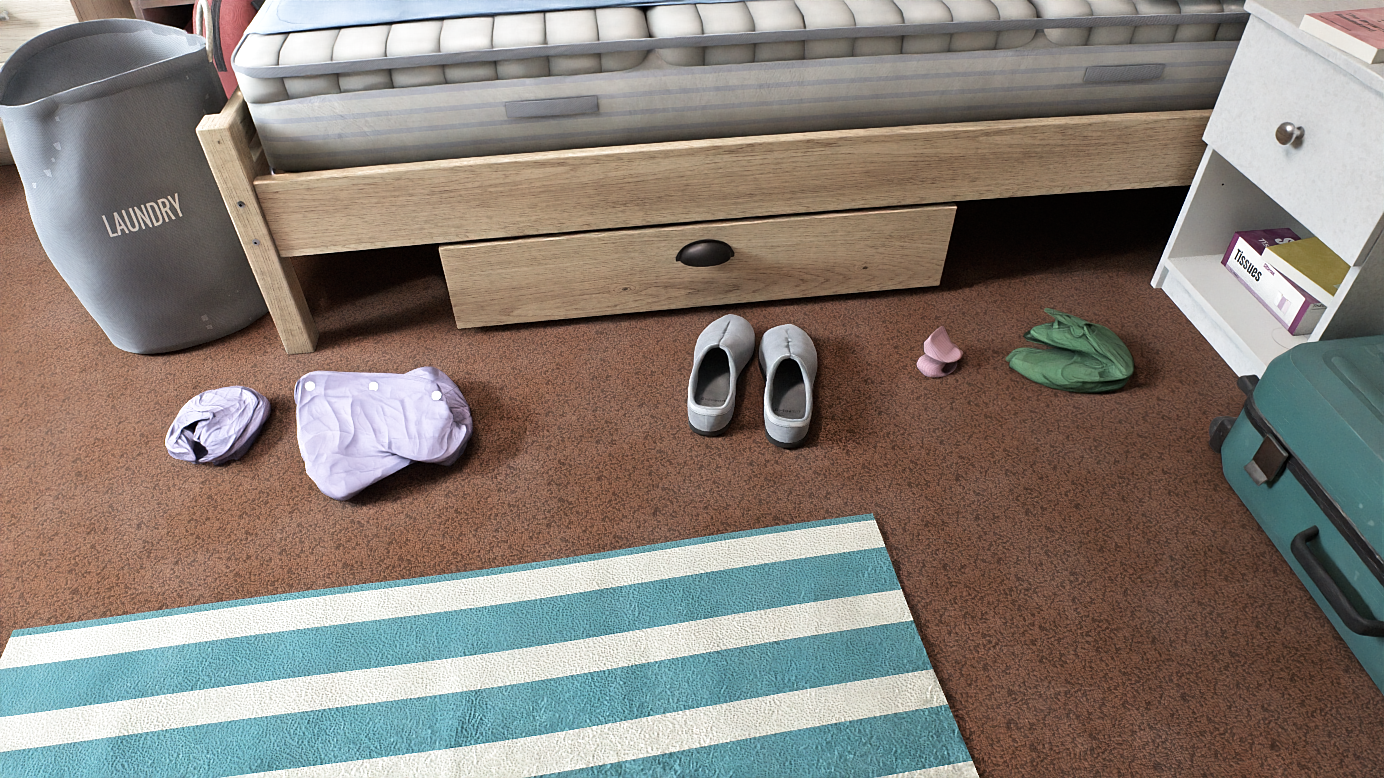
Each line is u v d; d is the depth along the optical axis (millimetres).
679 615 1130
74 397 1463
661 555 1201
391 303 1644
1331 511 1058
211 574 1191
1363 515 1010
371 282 1695
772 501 1277
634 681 1062
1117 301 1620
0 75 1316
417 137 1334
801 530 1229
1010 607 1137
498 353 1531
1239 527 1225
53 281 1721
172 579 1185
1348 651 1074
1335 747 982
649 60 1313
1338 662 1063
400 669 1076
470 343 1553
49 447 1375
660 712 1032
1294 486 1119
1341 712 1014
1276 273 1452
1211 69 1425
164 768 981
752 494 1287
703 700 1043
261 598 1154
